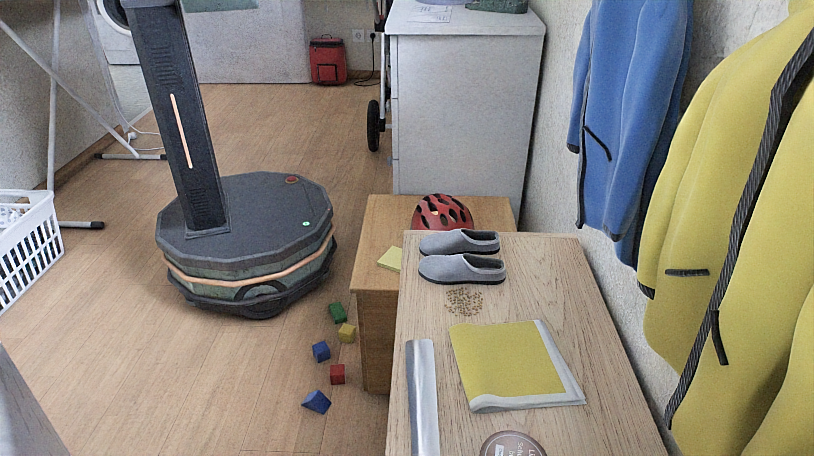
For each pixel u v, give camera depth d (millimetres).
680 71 543
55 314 1632
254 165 2515
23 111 2148
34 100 2207
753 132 329
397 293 1149
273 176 1867
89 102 2566
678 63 521
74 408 1334
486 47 1298
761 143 328
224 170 2471
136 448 1237
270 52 3459
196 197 1478
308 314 1627
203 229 1538
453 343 730
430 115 1404
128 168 2493
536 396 655
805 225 287
